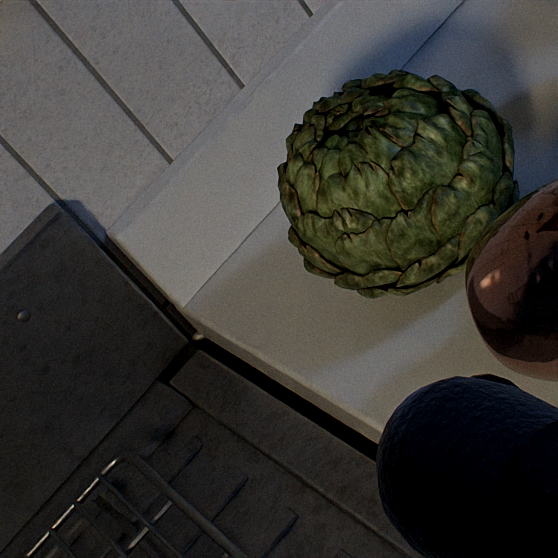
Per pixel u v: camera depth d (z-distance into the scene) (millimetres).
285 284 767
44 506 781
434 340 661
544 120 739
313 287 750
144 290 814
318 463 675
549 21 808
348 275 664
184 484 736
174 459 752
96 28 757
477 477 142
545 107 747
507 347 552
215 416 752
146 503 738
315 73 826
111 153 780
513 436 143
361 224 638
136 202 789
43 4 736
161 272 794
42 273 747
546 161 712
